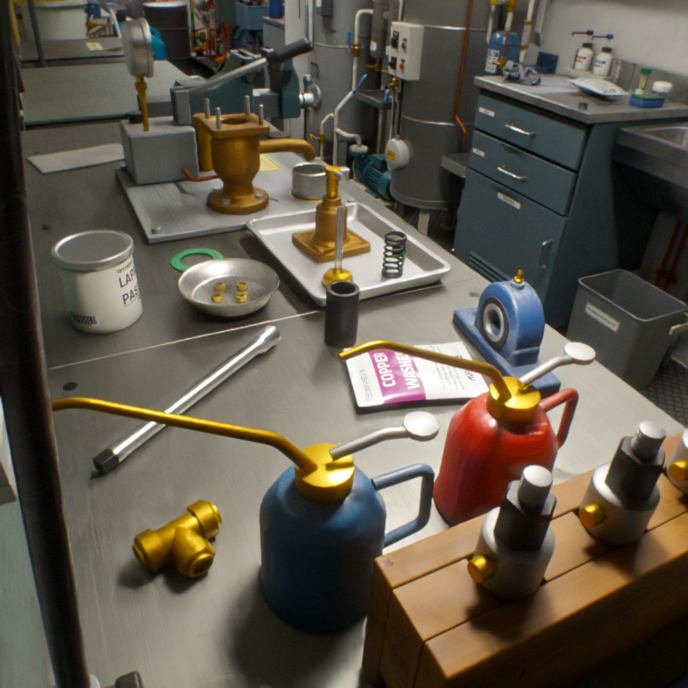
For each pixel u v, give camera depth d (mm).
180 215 958
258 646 392
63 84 1776
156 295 768
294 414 587
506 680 303
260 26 4909
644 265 2293
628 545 328
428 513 434
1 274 172
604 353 2030
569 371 664
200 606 414
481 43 2509
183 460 530
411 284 795
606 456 553
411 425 379
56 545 227
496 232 2308
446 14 2422
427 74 2579
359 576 379
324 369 650
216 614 409
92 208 1003
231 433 323
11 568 352
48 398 202
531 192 2085
